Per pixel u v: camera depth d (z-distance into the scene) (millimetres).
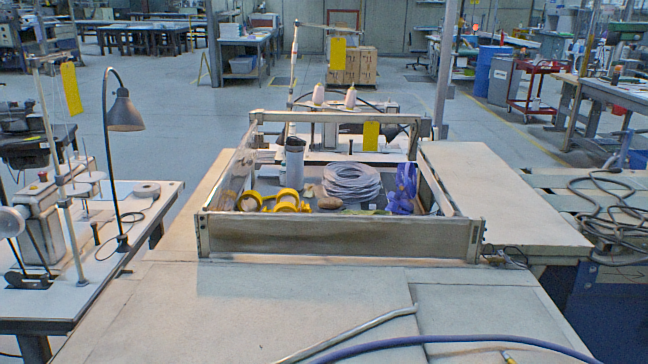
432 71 10442
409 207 1905
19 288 1459
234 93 8272
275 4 13414
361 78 8671
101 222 1890
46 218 1520
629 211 1639
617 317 1559
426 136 2317
